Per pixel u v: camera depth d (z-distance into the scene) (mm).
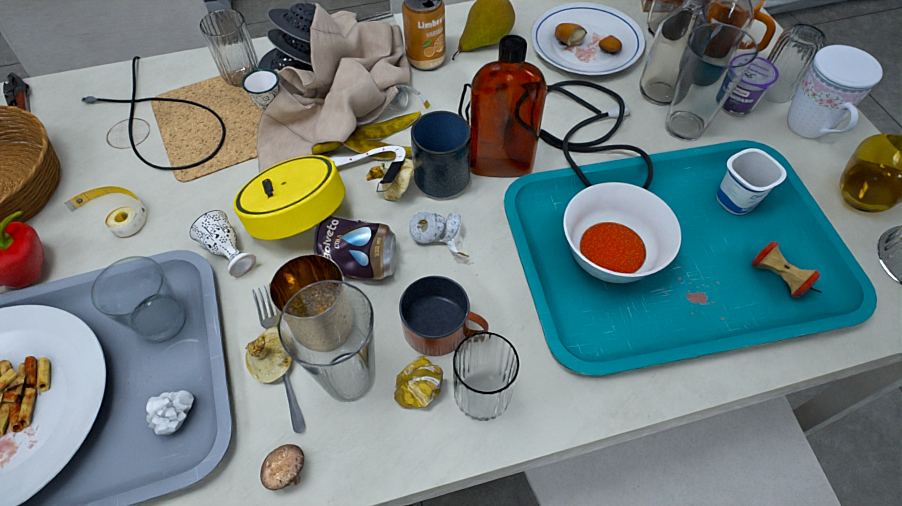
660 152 848
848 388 980
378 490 597
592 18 1007
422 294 704
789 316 696
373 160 845
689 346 657
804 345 680
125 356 677
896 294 716
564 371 665
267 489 599
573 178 800
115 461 612
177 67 962
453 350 677
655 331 687
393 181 741
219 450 599
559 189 802
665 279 726
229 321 705
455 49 980
